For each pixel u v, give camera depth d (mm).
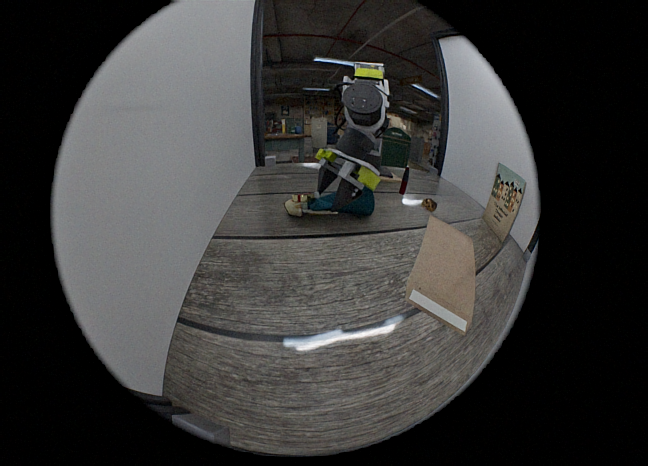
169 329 99
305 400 61
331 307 151
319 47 2437
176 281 141
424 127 7668
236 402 52
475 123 268
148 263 101
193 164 193
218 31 124
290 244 242
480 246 173
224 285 175
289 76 5227
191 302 145
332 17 1038
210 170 250
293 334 126
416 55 1251
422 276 164
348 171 219
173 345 88
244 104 407
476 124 264
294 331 129
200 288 165
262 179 489
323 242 244
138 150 85
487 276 107
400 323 117
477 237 200
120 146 61
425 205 321
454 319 88
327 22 1236
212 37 121
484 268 124
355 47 2124
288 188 422
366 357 94
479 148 299
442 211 311
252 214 317
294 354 106
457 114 368
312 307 153
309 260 214
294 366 95
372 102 154
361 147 229
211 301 152
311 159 3694
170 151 137
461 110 326
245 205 349
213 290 166
